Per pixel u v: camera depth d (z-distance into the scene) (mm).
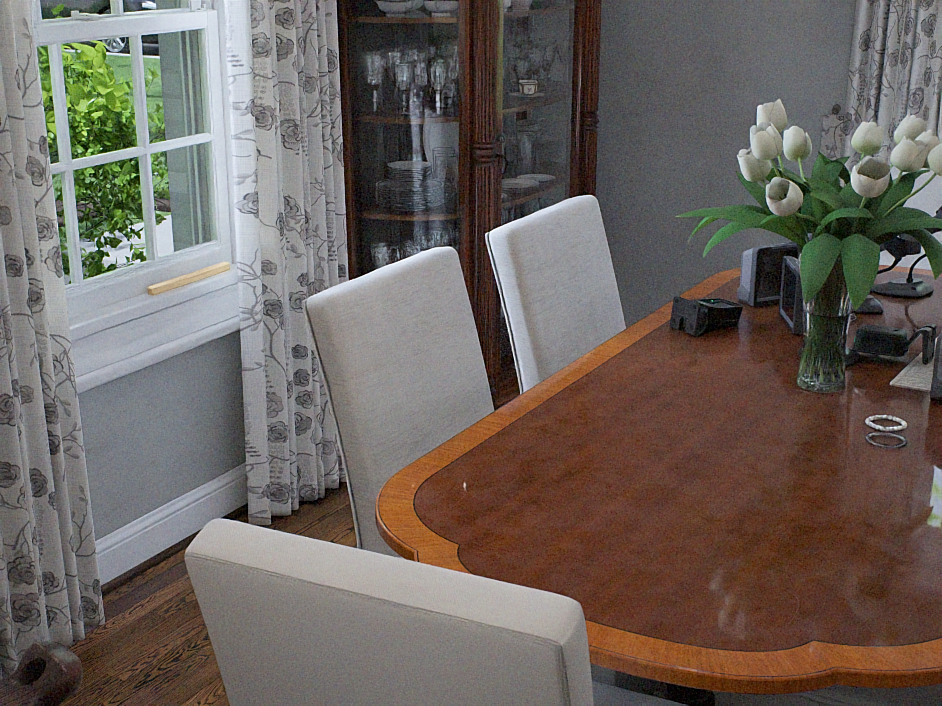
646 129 4805
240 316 3556
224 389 3715
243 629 1528
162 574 3488
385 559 1449
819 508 2096
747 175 2496
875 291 3258
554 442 2352
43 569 3055
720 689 1646
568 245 3147
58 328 2968
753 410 2503
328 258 3792
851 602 1814
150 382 3451
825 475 2218
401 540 1988
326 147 3689
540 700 1375
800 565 1915
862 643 1713
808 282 2317
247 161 3433
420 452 2611
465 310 2801
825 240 2359
